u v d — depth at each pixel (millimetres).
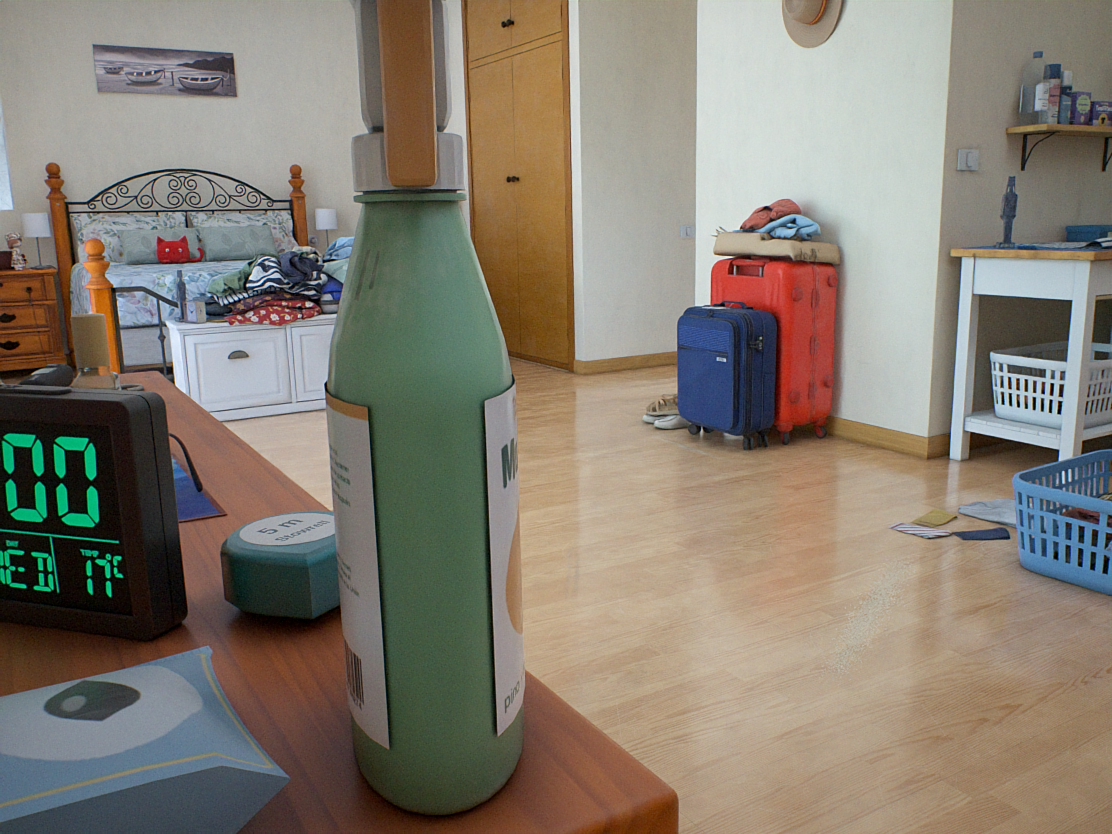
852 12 3776
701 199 4702
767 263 3923
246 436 4369
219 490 629
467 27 6604
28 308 6124
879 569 2594
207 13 6770
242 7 6879
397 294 265
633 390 5304
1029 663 2047
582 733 325
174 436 638
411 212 275
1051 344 3826
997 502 3129
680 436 4190
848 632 2215
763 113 4265
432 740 274
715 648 2148
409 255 270
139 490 389
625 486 3440
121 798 238
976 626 2233
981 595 2410
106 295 4626
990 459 3702
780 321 3879
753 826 1524
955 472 3531
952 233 3595
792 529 2938
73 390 407
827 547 2775
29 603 420
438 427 256
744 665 2065
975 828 1508
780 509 3137
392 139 258
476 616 272
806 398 3967
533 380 5694
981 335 3782
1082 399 3266
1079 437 3295
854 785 1627
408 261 269
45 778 236
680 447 3994
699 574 2589
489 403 265
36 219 6189
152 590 399
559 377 5780
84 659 388
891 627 2237
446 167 278
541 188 6009
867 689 1951
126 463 387
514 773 302
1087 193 3979
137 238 6333
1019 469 3553
